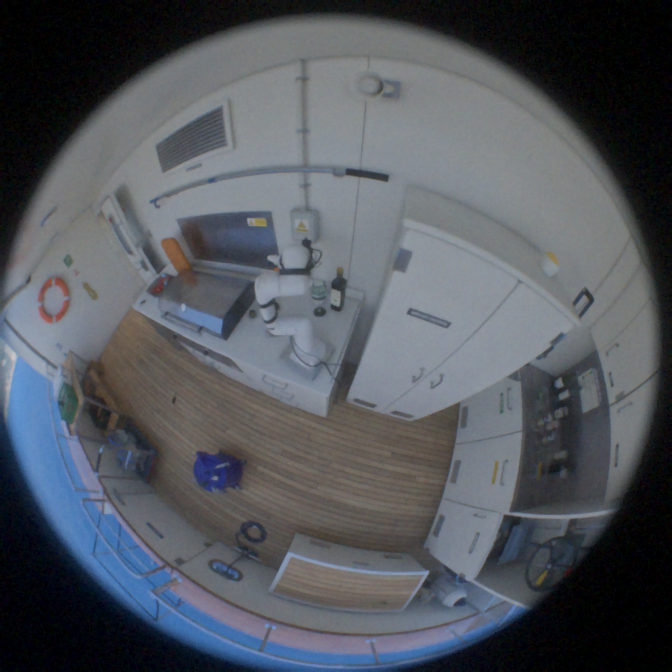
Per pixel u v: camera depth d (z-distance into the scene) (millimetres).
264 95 270
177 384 1767
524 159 187
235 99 266
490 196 404
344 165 542
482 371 648
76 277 1017
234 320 1031
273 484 1358
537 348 413
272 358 959
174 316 1056
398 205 623
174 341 1501
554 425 583
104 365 1780
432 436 1574
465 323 502
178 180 669
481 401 1301
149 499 907
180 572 331
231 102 277
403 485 1353
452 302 465
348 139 438
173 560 415
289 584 590
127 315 2313
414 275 451
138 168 505
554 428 578
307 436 1595
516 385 923
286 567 684
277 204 779
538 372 880
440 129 284
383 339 732
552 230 314
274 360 954
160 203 834
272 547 1019
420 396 1059
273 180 664
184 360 1922
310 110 343
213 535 994
